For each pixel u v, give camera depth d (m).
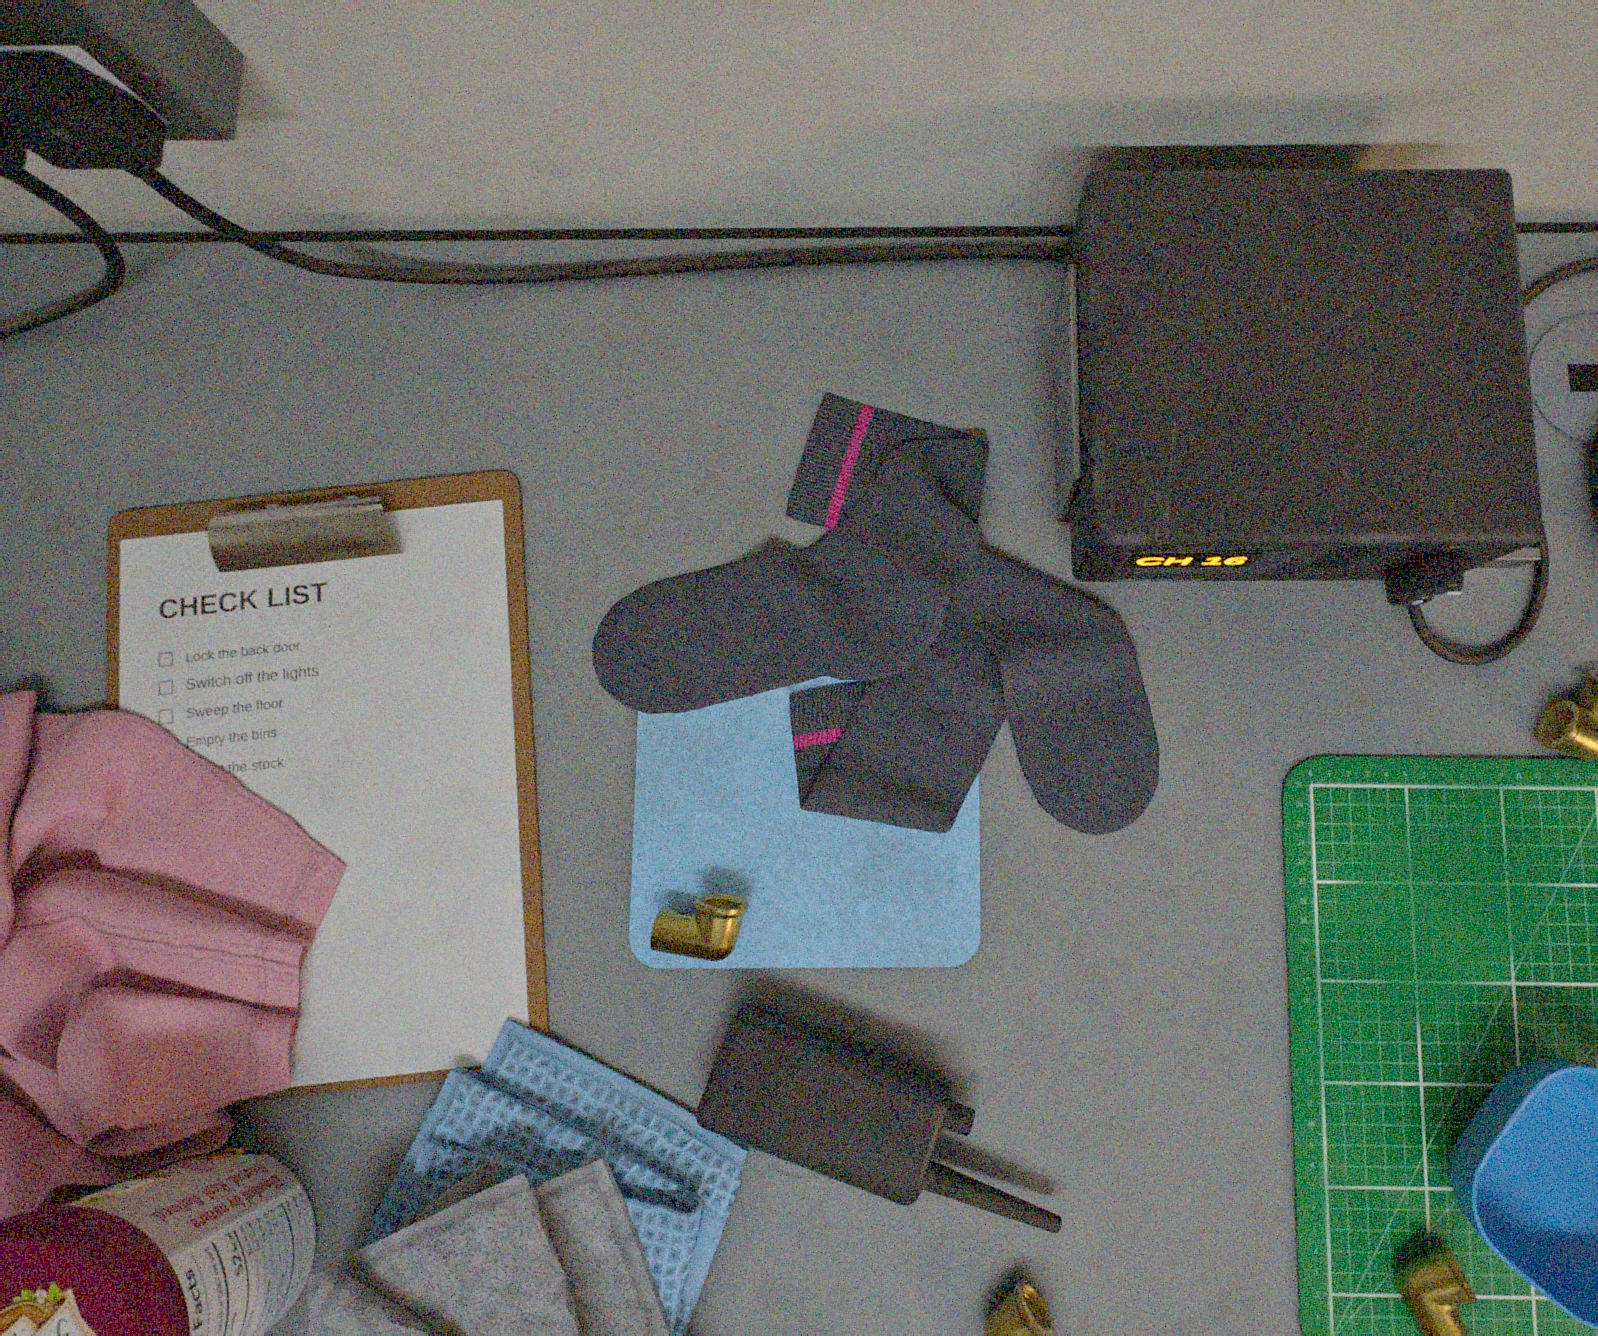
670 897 0.502
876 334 0.546
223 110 0.429
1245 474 0.425
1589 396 0.536
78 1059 0.450
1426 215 0.441
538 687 0.520
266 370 0.545
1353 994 0.494
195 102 0.413
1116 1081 0.491
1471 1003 0.493
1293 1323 0.476
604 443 0.538
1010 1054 0.493
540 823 0.510
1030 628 0.512
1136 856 0.506
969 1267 0.480
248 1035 0.477
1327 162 0.521
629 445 0.538
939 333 0.546
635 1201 0.462
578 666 0.521
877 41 0.435
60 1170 0.474
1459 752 0.513
